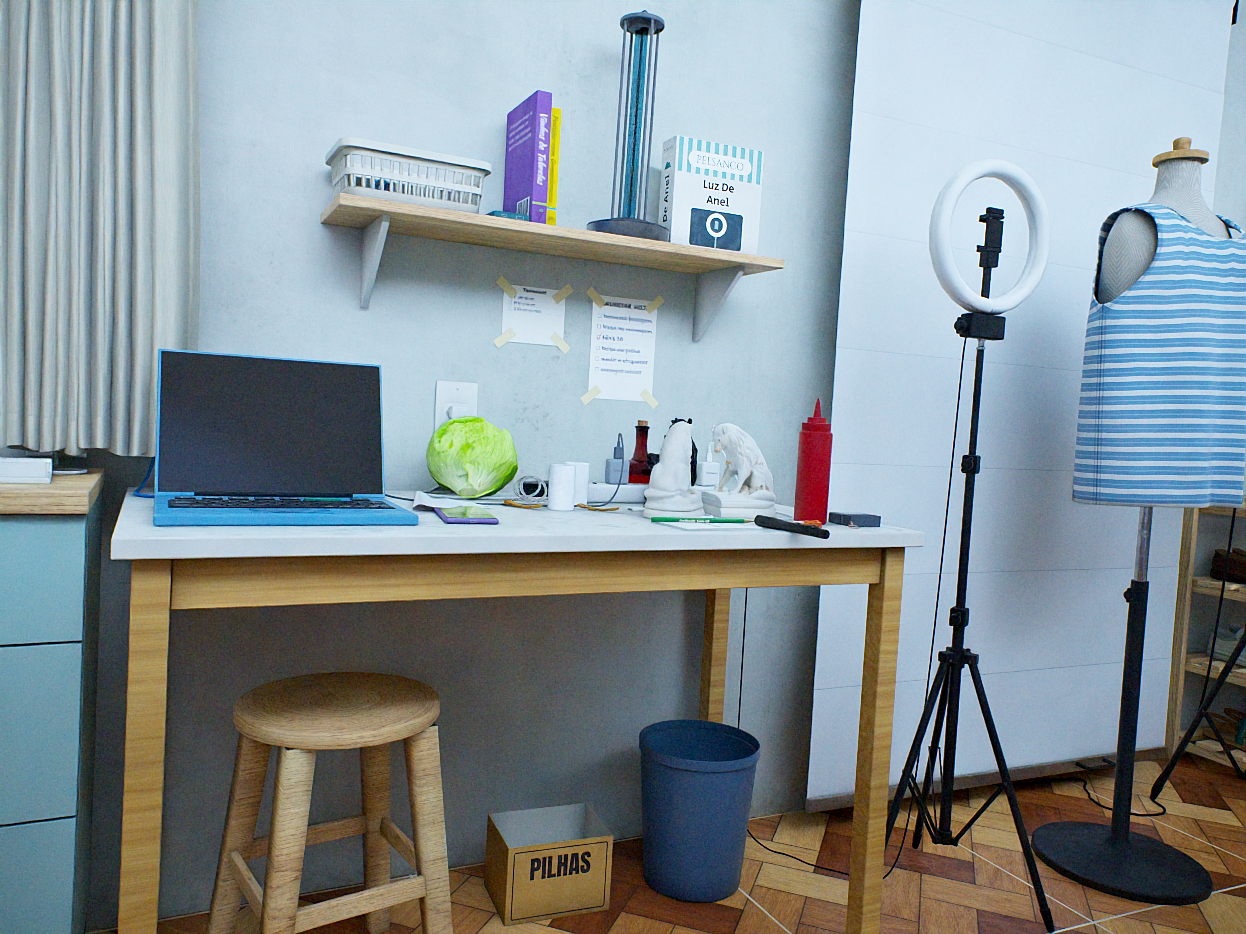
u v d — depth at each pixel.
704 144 1.845
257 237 1.628
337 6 1.656
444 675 1.833
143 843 1.089
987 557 2.264
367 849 1.601
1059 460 2.346
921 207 2.097
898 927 1.745
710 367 2.040
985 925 1.773
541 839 1.843
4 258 1.327
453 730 1.850
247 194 1.616
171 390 1.365
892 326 2.087
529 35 1.809
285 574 1.144
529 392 1.864
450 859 1.869
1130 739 2.035
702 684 2.047
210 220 1.594
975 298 1.763
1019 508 2.298
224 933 1.469
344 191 1.545
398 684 1.518
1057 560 2.369
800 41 2.075
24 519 1.188
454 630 1.835
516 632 1.892
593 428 1.931
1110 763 2.463
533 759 1.930
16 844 1.213
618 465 1.746
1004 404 2.251
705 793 1.754
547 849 1.688
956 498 2.206
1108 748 2.502
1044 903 1.761
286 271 1.652
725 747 1.955
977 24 2.126
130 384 1.417
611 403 1.944
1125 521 2.467
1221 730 2.780
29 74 1.320
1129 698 2.033
